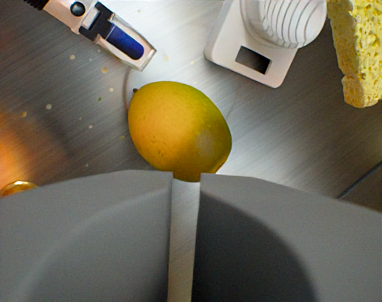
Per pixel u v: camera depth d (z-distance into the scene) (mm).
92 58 241
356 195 507
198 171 228
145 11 242
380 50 169
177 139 220
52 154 262
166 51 265
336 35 169
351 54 167
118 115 273
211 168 230
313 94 362
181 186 339
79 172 280
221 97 310
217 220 53
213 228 55
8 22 204
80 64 240
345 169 463
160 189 57
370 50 167
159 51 262
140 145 236
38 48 221
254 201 51
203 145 221
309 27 278
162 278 63
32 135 247
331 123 400
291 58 307
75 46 232
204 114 226
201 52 279
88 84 249
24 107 235
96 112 263
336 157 438
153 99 228
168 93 228
